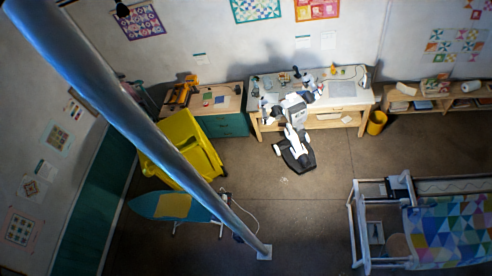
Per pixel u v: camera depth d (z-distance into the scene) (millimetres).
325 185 3541
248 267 3155
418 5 2616
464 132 3450
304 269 2992
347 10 2864
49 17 478
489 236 1942
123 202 4164
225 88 4009
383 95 3839
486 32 2675
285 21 3087
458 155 3287
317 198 3462
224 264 3242
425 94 3390
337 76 3470
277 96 3511
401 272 2701
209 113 3771
